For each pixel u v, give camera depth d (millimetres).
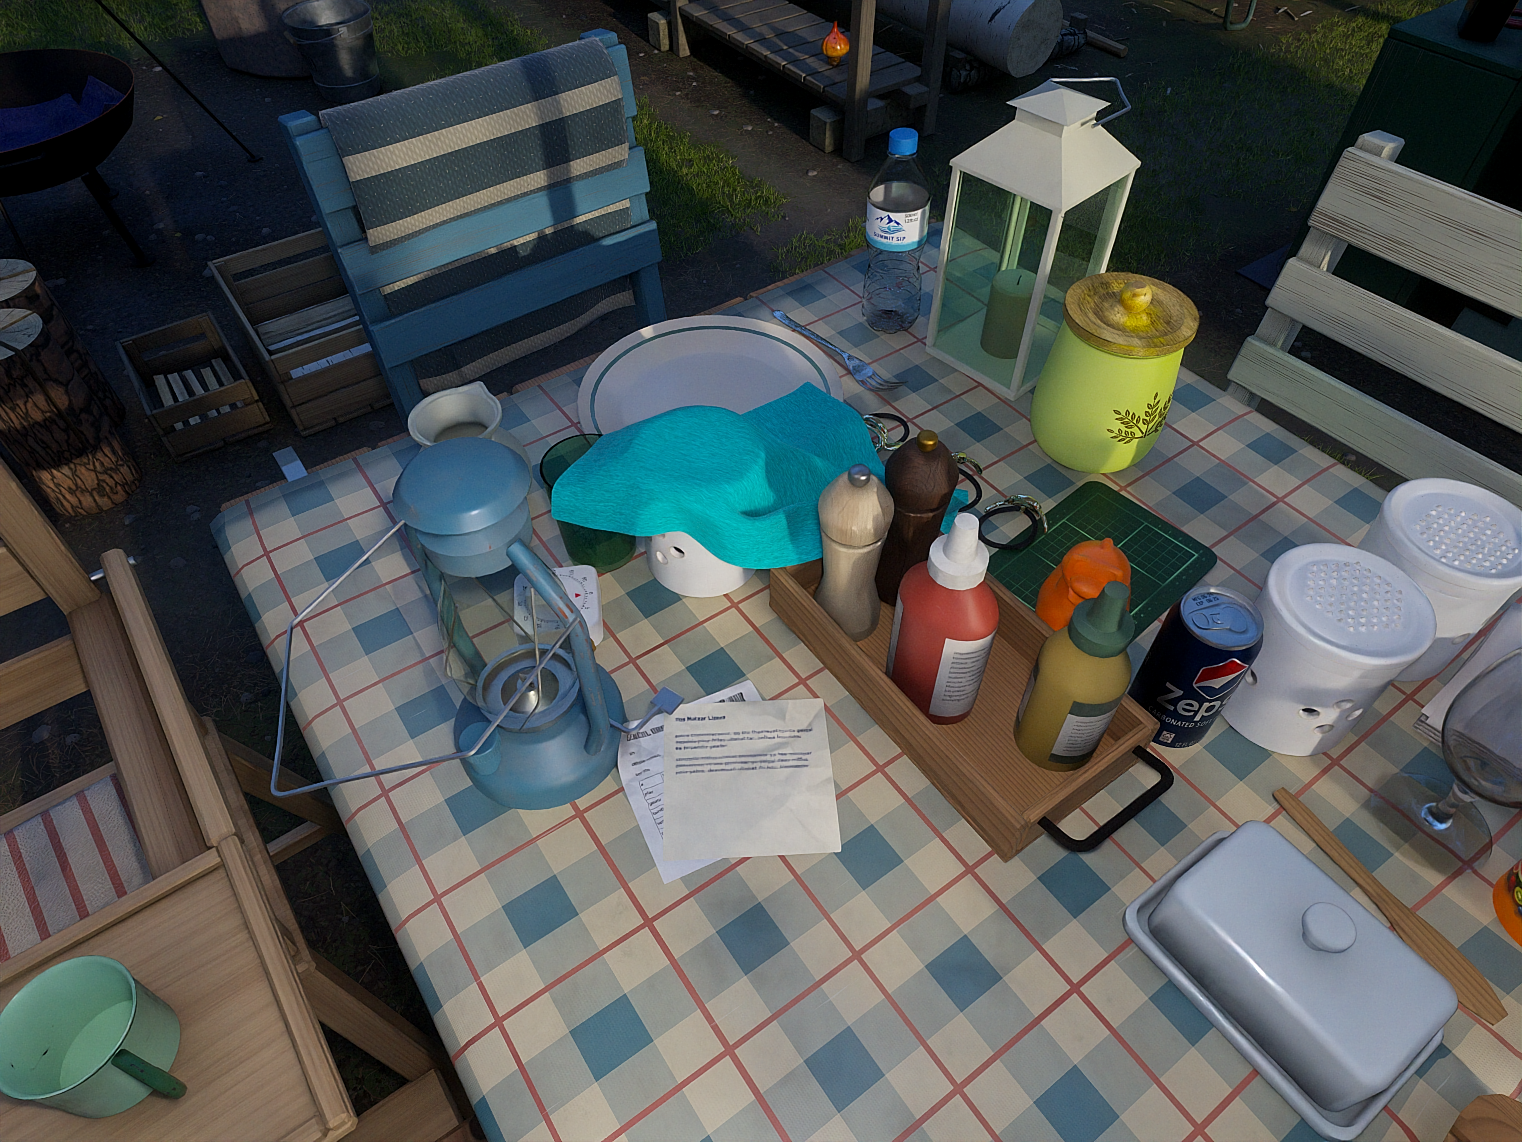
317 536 827
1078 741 636
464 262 1236
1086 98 800
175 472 1973
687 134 2919
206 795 645
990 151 827
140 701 725
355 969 1317
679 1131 531
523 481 504
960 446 904
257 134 2974
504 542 510
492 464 503
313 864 1416
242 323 2013
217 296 2392
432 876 627
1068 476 877
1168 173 2765
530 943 598
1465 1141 536
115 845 849
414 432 770
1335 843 638
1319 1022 511
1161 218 2614
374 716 708
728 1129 532
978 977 587
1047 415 845
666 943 600
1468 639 690
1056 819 641
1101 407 804
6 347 1676
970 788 627
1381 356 1059
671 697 651
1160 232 2559
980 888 624
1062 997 579
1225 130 2957
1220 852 574
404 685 726
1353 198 1024
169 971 579
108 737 707
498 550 510
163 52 3393
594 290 1389
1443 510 679
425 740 694
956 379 970
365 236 1187
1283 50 3354
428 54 3370
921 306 1053
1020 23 2885
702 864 634
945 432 917
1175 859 636
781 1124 534
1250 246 2520
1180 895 559
